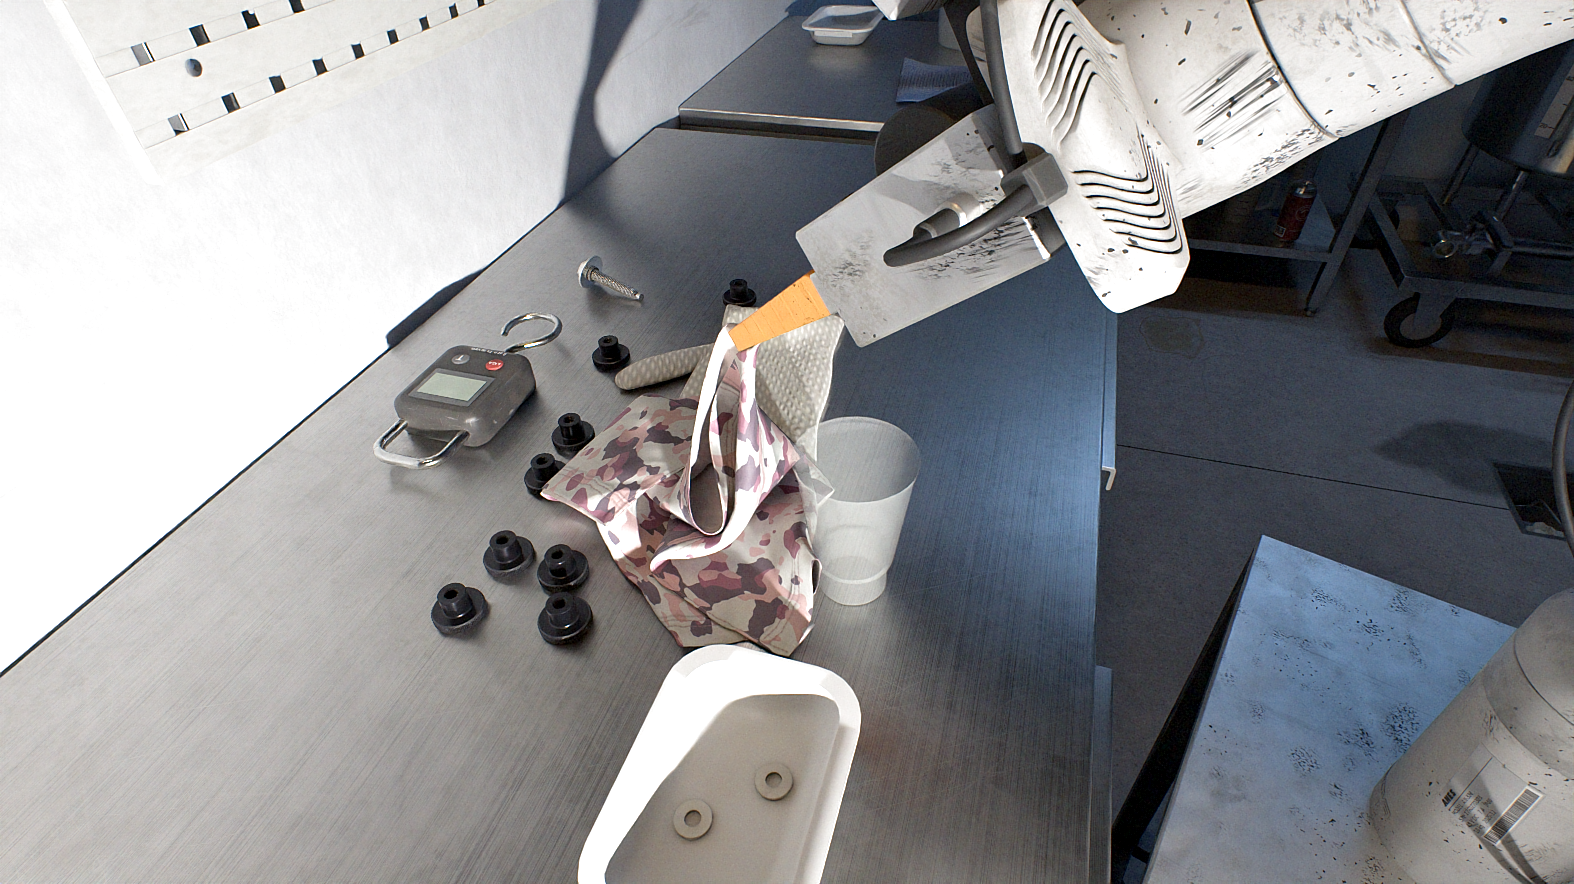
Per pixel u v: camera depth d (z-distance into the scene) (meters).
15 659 0.461
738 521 0.447
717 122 1.136
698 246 0.816
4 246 0.422
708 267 0.782
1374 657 0.614
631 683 0.434
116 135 0.464
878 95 1.149
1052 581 0.477
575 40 0.880
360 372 0.670
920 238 0.226
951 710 0.416
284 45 0.519
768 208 0.878
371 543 0.519
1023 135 0.211
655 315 0.718
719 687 0.419
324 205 0.608
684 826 0.370
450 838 0.375
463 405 0.576
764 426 0.467
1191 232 2.293
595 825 0.352
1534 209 2.468
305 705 0.430
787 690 0.409
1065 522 0.513
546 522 0.528
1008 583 0.477
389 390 0.645
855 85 1.186
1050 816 0.373
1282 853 0.509
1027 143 0.211
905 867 0.359
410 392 0.590
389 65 0.603
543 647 0.454
